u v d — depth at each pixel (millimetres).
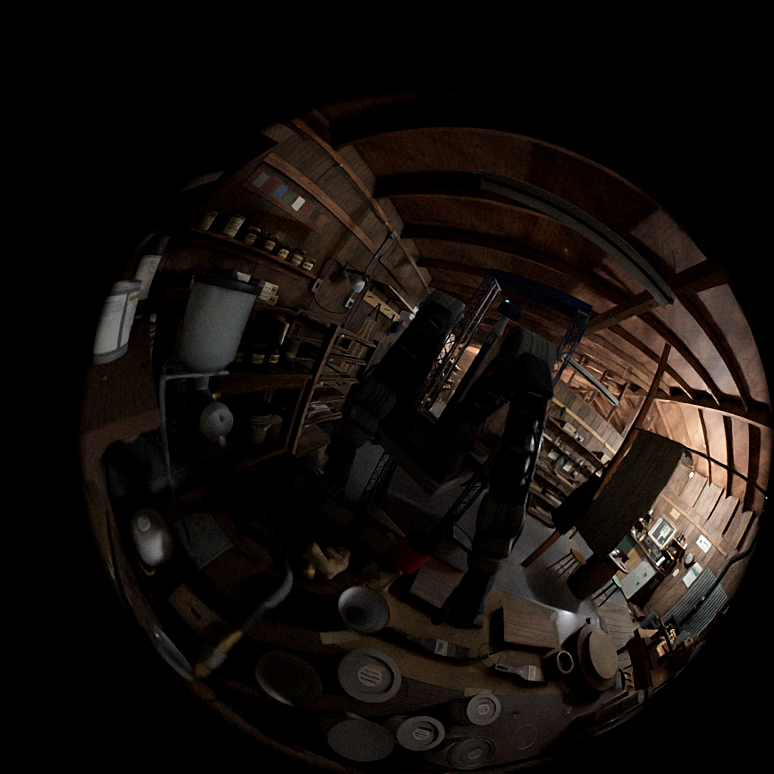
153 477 181
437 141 343
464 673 260
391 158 523
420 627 348
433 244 1743
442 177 706
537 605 531
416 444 760
